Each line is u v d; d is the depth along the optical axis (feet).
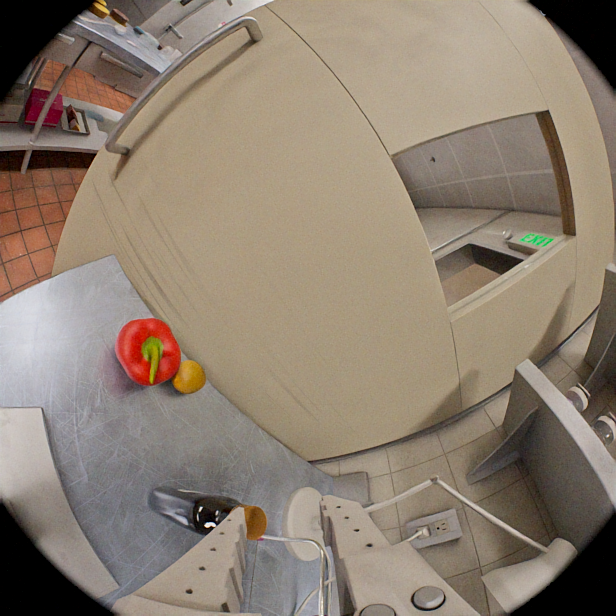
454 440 1.237
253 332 1.076
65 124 1.199
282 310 1.010
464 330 1.005
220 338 1.110
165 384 0.734
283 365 1.159
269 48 0.473
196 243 0.888
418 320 0.993
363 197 0.774
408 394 1.229
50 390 0.271
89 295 0.535
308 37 0.442
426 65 0.457
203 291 0.992
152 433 0.557
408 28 0.354
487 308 0.938
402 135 0.643
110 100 2.830
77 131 1.506
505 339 1.020
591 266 0.698
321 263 0.903
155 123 0.616
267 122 0.653
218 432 0.851
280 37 0.441
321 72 0.537
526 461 0.657
